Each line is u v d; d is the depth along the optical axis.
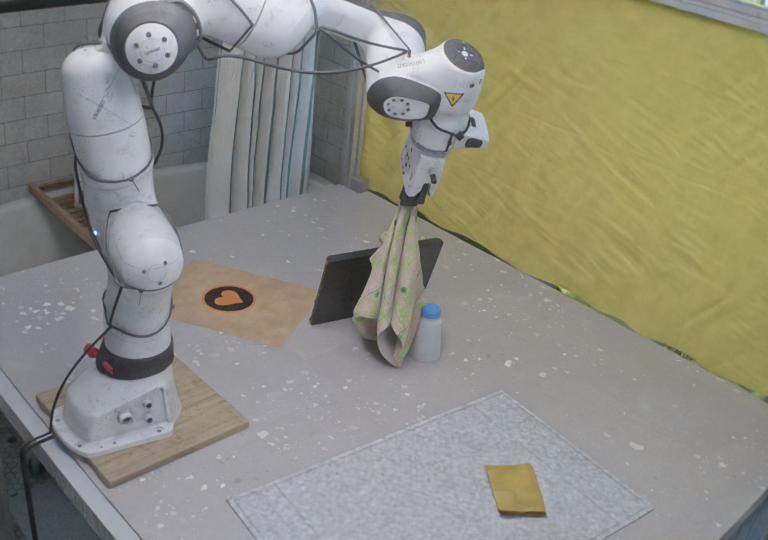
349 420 1.558
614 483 1.462
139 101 1.233
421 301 1.739
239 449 1.459
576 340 1.873
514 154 2.075
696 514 1.413
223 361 1.679
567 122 1.938
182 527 1.287
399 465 1.457
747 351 1.742
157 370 1.414
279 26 1.199
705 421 1.650
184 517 1.306
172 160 3.237
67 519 2.069
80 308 1.791
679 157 1.750
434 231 2.285
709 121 1.679
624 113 1.825
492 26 2.034
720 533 1.375
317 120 3.269
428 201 2.337
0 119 2.706
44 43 2.705
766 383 1.738
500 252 2.182
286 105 2.558
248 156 2.532
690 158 1.727
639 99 1.787
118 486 1.348
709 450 1.570
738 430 1.632
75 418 1.392
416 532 1.322
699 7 1.582
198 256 2.040
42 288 1.844
